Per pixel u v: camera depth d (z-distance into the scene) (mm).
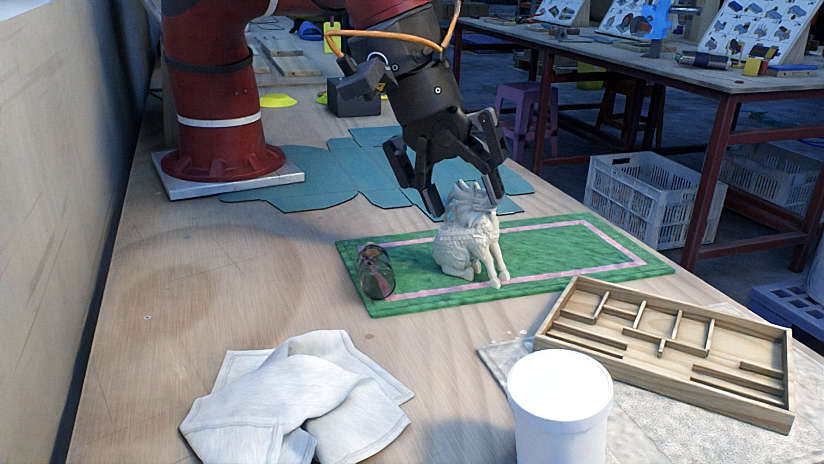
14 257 463
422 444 485
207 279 719
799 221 2590
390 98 633
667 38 3017
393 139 685
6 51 506
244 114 981
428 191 691
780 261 2603
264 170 1000
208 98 942
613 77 3171
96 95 928
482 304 684
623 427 504
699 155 4021
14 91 515
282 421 474
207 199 950
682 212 2616
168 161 1024
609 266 770
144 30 2065
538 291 707
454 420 512
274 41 2422
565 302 663
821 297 1994
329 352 582
